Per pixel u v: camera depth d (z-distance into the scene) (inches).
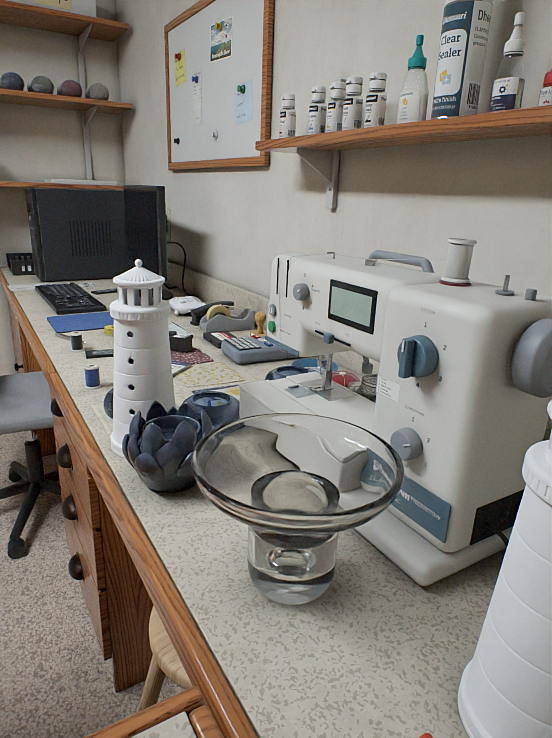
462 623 19.25
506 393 19.24
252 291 61.79
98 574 43.52
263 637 18.32
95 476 29.67
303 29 46.71
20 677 49.34
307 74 47.09
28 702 47.00
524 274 31.43
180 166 73.77
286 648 17.92
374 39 39.43
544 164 29.48
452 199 35.23
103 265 85.46
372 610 19.69
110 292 75.44
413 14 35.97
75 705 46.89
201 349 50.78
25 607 57.48
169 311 28.94
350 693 16.39
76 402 37.41
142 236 70.80
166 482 25.87
